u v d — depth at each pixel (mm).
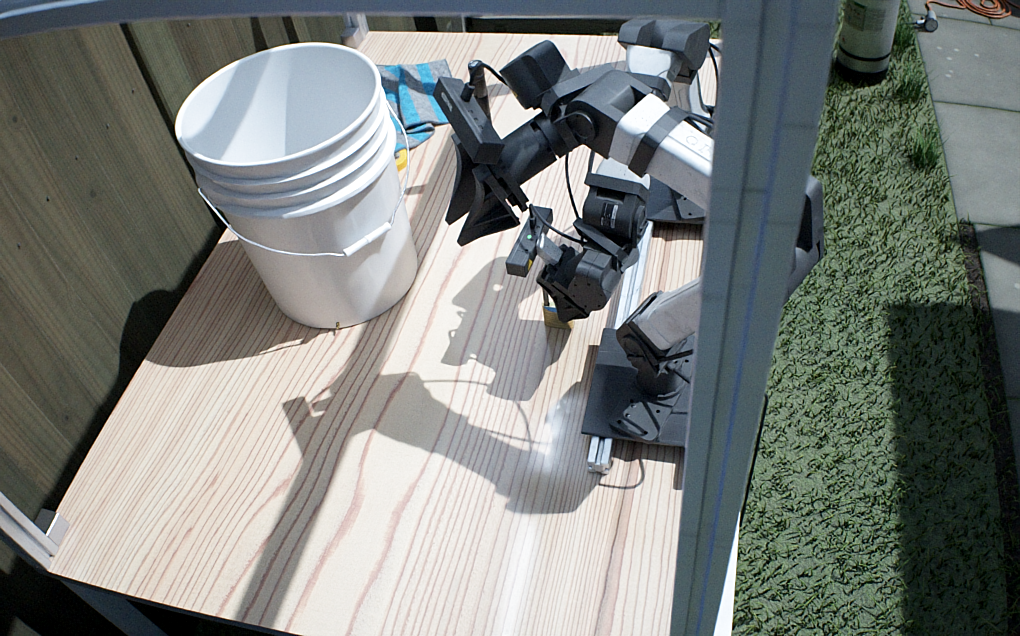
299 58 1289
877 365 2034
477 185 926
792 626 1669
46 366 1305
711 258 383
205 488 1207
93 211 1385
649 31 1087
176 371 1360
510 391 1259
